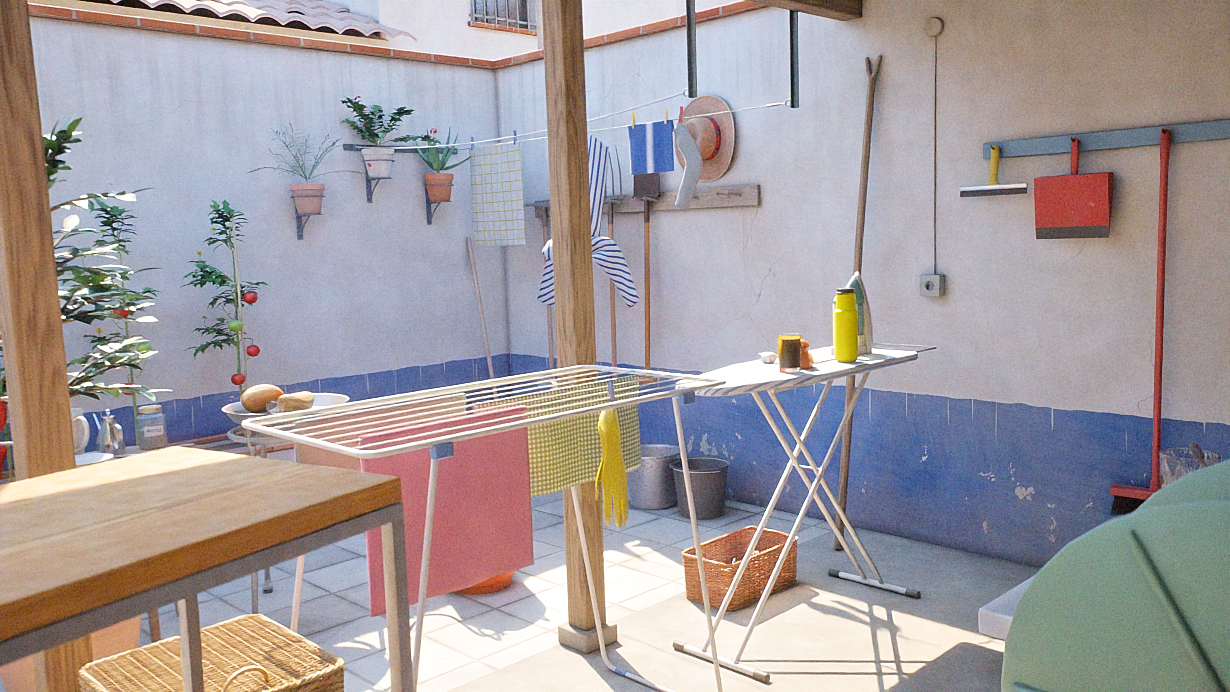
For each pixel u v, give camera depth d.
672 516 4.561
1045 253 3.612
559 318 3.075
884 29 3.973
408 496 2.051
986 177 3.738
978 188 3.696
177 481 1.390
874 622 3.283
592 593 2.948
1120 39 3.369
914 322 4.007
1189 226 3.278
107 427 3.356
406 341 5.414
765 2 3.688
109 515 1.228
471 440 2.156
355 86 5.124
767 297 4.516
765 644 3.139
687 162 4.307
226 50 4.658
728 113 4.540
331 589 3.780
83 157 4.263
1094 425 3.553
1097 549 0.713
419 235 5.436
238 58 4.699
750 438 4.670
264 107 4.797
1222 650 0.664
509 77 5.653
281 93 4.852
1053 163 3.561
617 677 2.945
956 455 3.938
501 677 2.975
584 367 2.923
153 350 4.499
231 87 4.682
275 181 4.853
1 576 1.017
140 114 4.411
